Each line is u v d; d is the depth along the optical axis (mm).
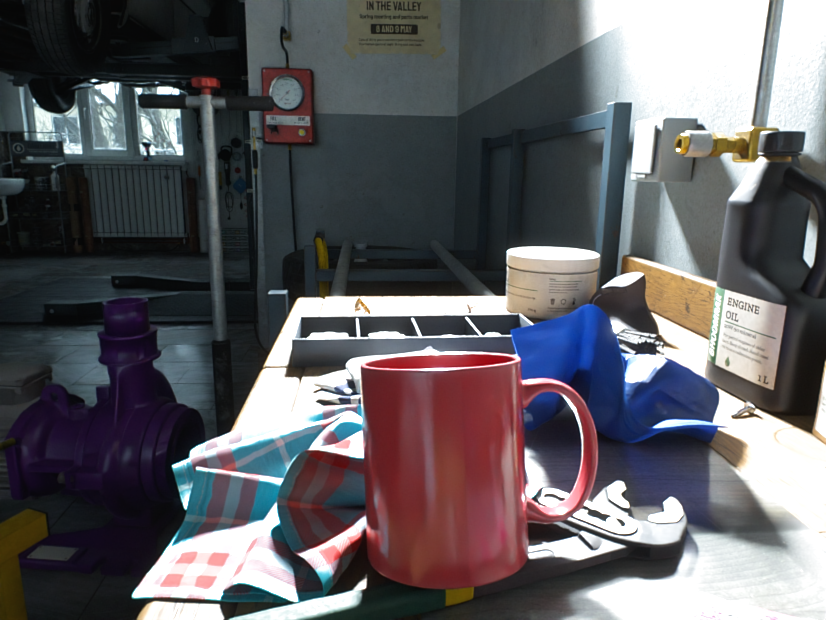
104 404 1661
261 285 2880
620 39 1026
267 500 351
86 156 7463
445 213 2875
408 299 941
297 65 2676
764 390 510
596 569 304
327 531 318
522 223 1656
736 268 540
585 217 1190
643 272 899
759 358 513
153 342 1644
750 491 381
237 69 4347
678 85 839
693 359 655
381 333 691
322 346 608
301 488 330
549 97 1414
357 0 2632
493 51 2009
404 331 715
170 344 3622
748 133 625
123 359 1589
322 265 1687
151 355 1638
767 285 507
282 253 2856
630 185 990
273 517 319
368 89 2723
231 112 7384
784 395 498
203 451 417
